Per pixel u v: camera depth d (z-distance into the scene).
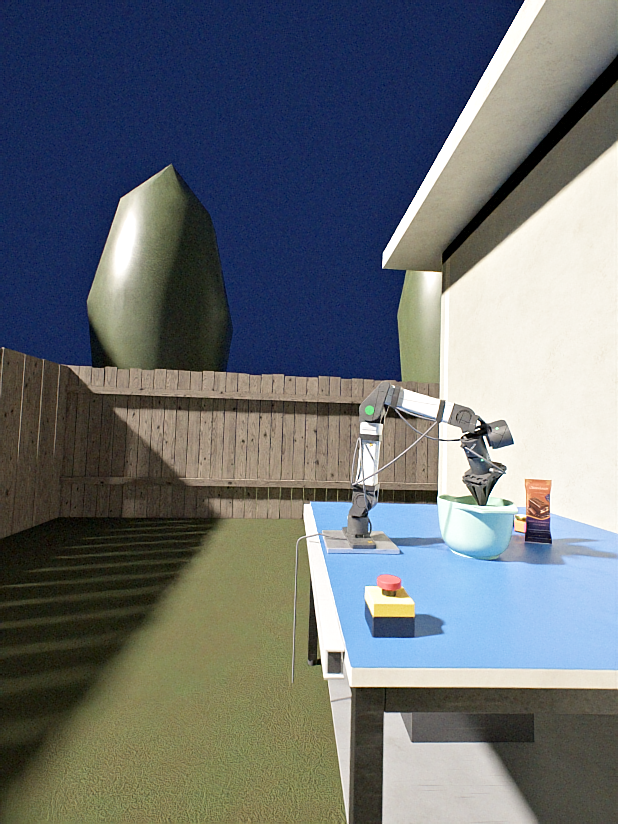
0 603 2.376
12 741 1.352
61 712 1.488
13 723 1.432
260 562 3.230
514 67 1.610
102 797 1.156
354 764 0.536
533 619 0.694
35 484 4.198
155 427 4.813
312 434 4.979
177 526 4.358
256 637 1.955
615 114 1.542
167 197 7.651
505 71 1.627
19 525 3.971
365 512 1.101
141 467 4.777
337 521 1.420
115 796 1.160
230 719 1.400
